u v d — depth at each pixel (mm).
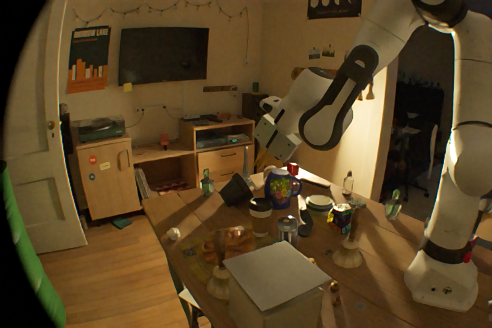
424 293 509
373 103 1928
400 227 824
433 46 4271
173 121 2458
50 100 1094
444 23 384
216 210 875
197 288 523
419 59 4385
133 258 1505
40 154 1114
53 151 1188
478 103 386
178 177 2595
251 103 2631
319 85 620
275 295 352
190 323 1057
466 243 481
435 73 4431
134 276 1344
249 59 2829
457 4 339
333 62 2163
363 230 809
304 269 413
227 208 896
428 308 472
